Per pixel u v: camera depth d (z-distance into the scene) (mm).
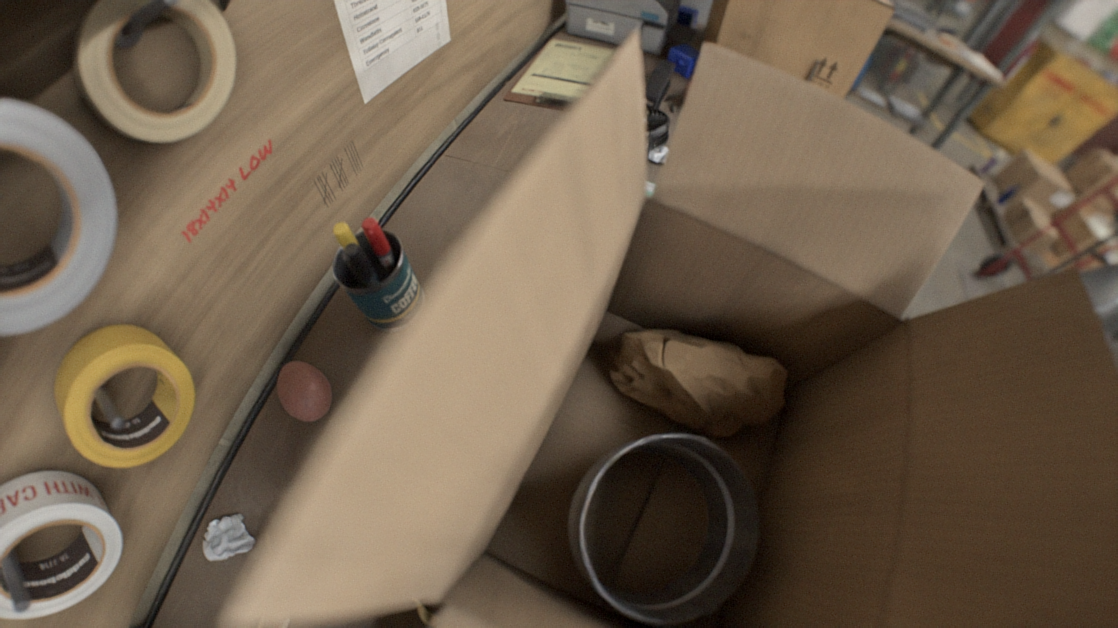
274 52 285
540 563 322
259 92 291
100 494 223
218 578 295
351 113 421
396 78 466
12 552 122
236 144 292
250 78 275
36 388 165
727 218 266
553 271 165
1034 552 86
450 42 540
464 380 126
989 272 1501
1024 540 92
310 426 389
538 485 360
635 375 373
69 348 188
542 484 361
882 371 238
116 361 194
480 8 567
